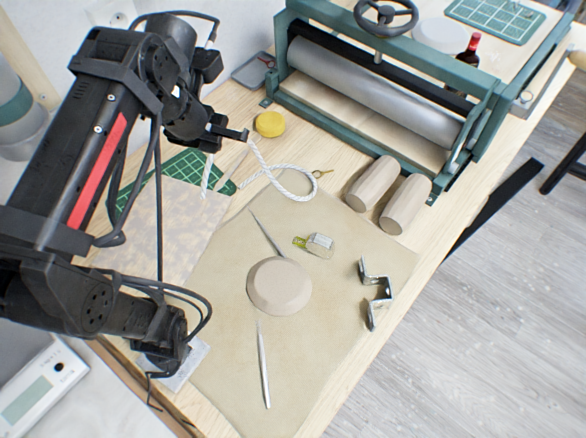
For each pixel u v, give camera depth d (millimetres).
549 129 2173
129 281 448
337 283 812
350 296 799
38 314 374
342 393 712
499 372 1553
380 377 1545
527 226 1874
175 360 678
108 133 394
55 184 357
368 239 862
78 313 370
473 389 1523
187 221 871
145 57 427
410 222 845
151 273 810
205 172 683
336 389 715
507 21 1162
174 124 545
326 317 779
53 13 700
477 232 1859
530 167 1977
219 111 1055
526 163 1990
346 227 878
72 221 367
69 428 758
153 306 561
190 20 934
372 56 890
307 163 968
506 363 1569
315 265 834
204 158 973
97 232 876
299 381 721
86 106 392
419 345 1605
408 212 834
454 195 921
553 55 1161
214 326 770
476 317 1661
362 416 1478
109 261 824
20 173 809
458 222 885
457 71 765
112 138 403
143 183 936
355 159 974
